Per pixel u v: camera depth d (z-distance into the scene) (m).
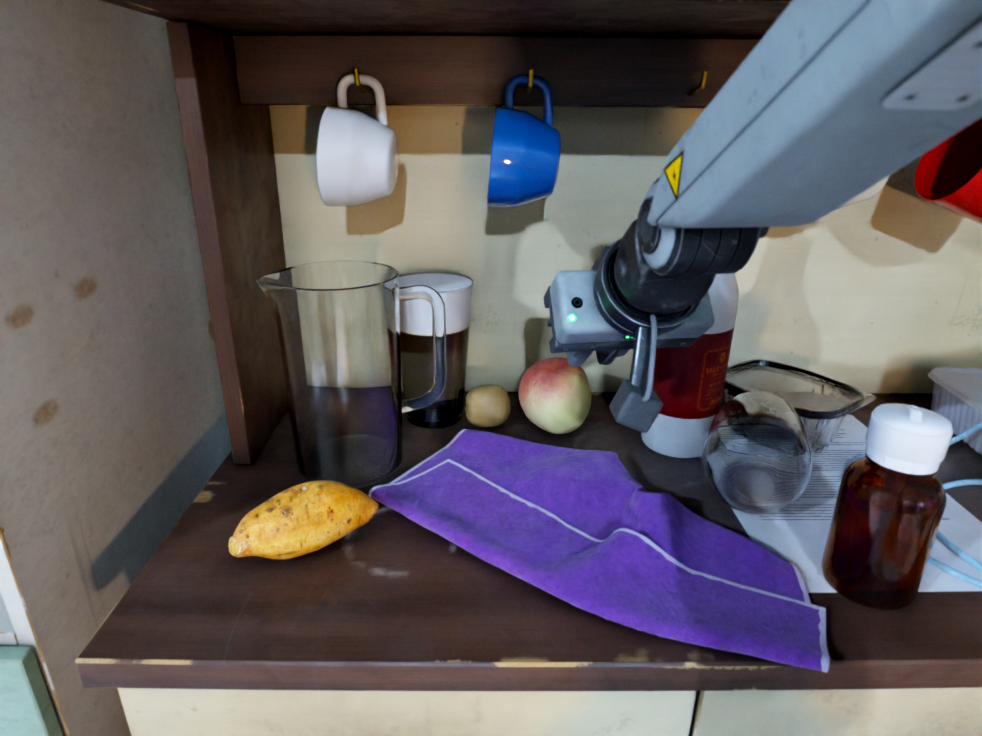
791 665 0.402
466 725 0.431
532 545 0.499
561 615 0.440
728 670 0.403
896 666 0.403
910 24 0.165
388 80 0.581
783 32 0.215
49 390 0.473
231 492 0.580
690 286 0.386
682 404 0.616
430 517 0.527
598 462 0.592
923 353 0.774
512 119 0.551
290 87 0.583
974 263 0.733
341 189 0.563
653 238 0.342
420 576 0.477
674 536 0.497
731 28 0.515
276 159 0.689
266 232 0.664
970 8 0.157
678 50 0.572
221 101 0.546
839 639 0.420
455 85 0.583
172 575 0.475
